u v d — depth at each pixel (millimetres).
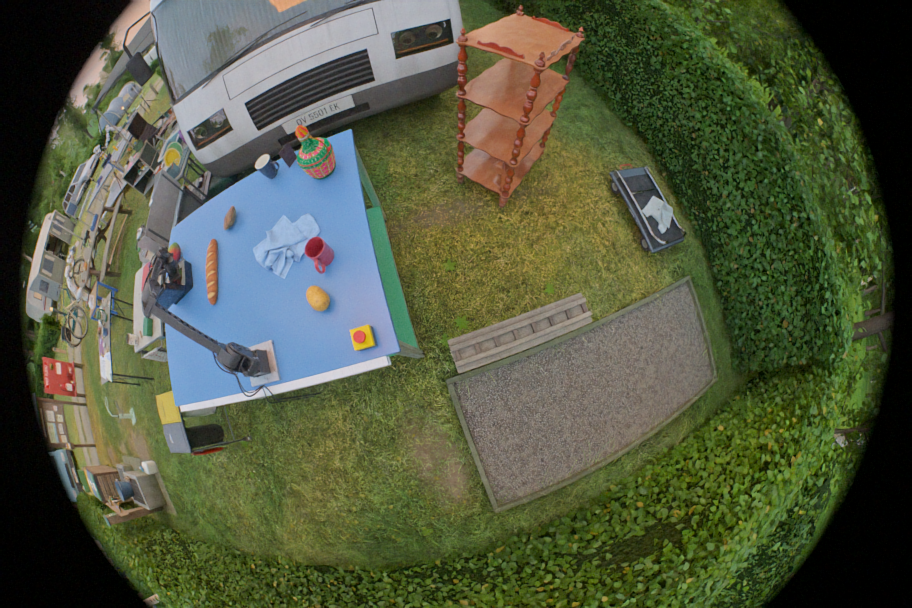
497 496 1589
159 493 1235
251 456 1596
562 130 2274
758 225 1166
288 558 1329
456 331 1860
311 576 1062
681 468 1244
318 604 733
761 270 1216
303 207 1069
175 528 1154
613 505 1273
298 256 1006
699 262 1997
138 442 1429
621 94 2070
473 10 3052
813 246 616
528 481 1612
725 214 1487
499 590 889
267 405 1707
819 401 447
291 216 1060
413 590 1012
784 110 2337
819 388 513
